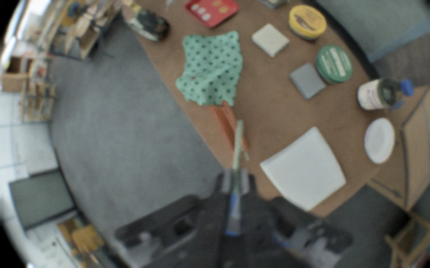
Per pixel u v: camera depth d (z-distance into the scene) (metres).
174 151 1.264
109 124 1.452
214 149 0.347
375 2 0.355
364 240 0.880
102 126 1.490
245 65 0.320
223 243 0.057
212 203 0.085
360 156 0.270
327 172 0.287
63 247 1.050
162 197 1.334
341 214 0.971
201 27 0.336
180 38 0.350
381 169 0.628
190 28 0.342
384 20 0.399
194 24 0.339
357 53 0.860
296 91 0.300
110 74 1.424
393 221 0.762
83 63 1.618
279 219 0.080
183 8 0.344
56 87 2.044
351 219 0.941
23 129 1.324
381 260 0.732
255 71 0.316
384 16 0.373
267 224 0.062
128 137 1.382
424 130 0.289
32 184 1.085
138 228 0.059
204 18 0.327
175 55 0.355
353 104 0.269
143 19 0.259
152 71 1.275
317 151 0.290
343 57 0.237
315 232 0.055
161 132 1.282
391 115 0.521
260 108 0.320
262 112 0.319
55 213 1.351
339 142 0.283
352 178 0.276
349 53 0.258
